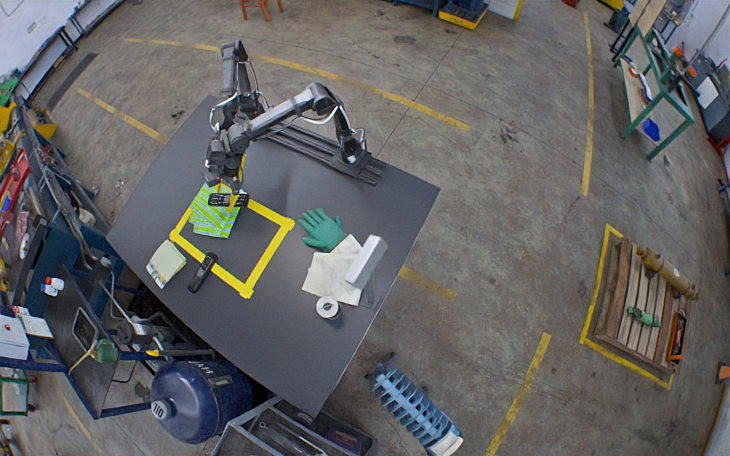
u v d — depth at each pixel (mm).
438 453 917
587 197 1931
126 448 1341
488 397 1517
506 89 2299
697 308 1524
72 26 3488
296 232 1143
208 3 3211
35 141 1486
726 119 1740
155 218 1188
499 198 1938
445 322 1684
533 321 1655
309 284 1071
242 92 1129
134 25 3397
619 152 2086
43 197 1049
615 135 2155
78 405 1413
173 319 1621
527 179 1986
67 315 872
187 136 1341
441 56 2445
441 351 1628
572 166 2025
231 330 1021
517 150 2071
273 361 983
